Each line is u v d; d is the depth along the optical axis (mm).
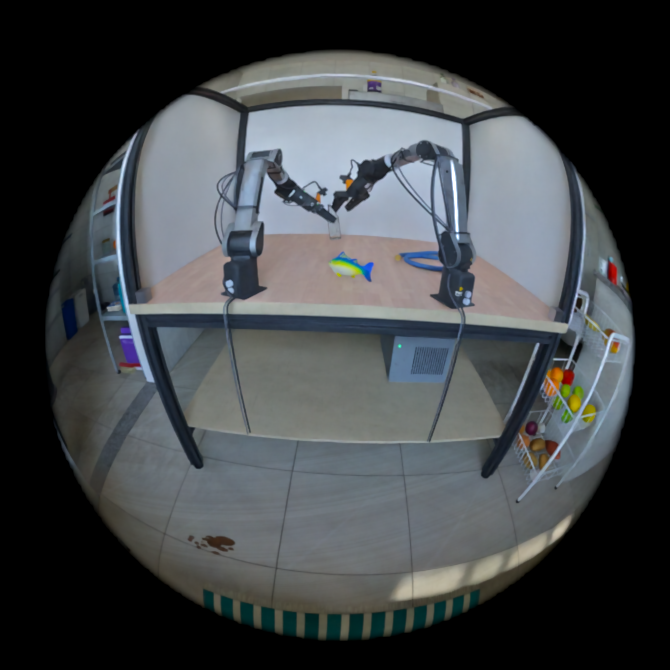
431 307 670
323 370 1321
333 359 1401
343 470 1121
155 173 634
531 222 811
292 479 1067
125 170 451
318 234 1527
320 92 2361
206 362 1744
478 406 1116
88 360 1635
